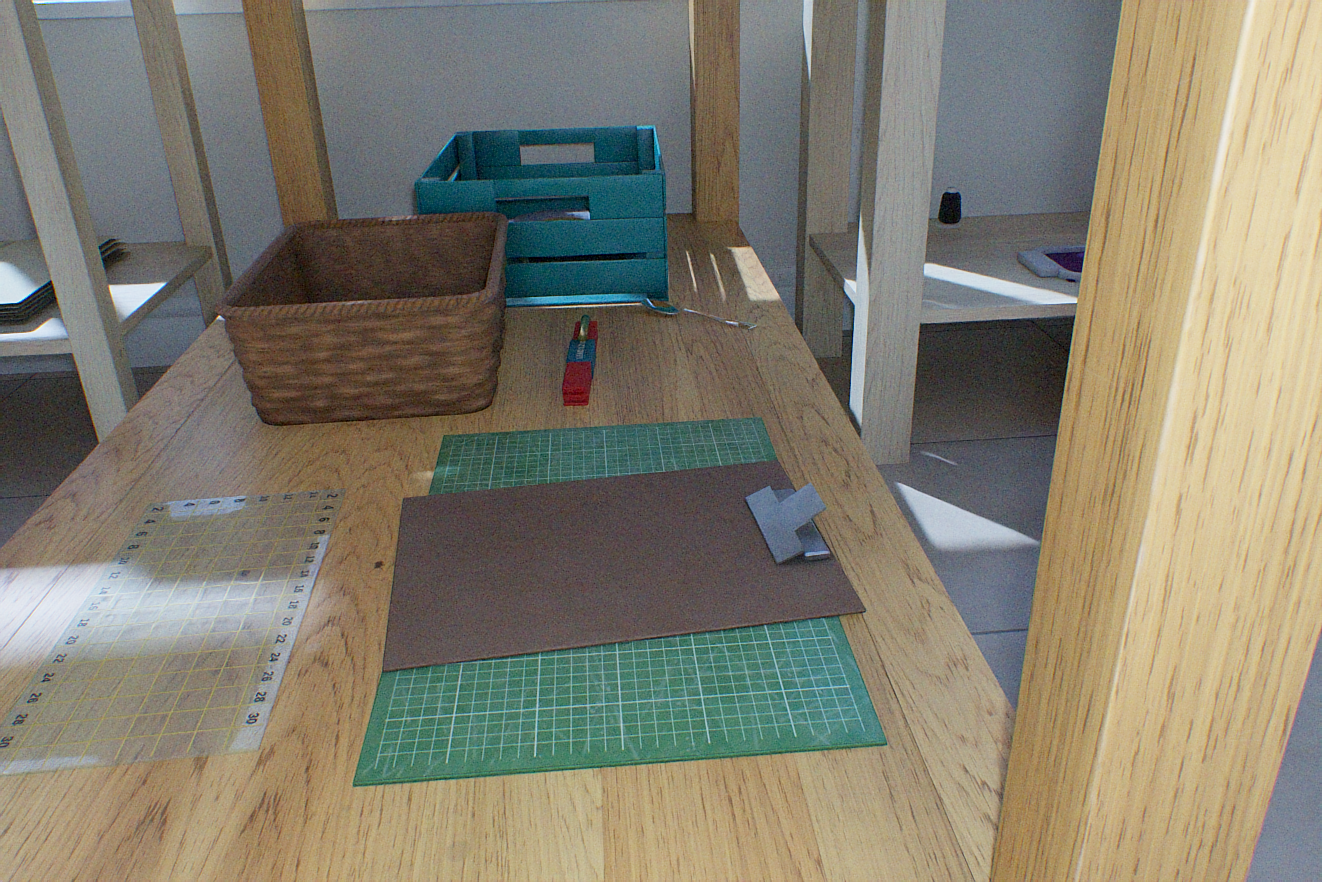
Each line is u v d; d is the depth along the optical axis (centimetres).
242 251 181.1
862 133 181.0
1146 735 37.0
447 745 60.4
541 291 131.8
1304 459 32.5
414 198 179.6
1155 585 34.2
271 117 157.5
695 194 168.6
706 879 51.8
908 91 123.9
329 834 55.1
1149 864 39.9
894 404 141.6
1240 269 29.6
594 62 172.5
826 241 168.0
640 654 67.6
